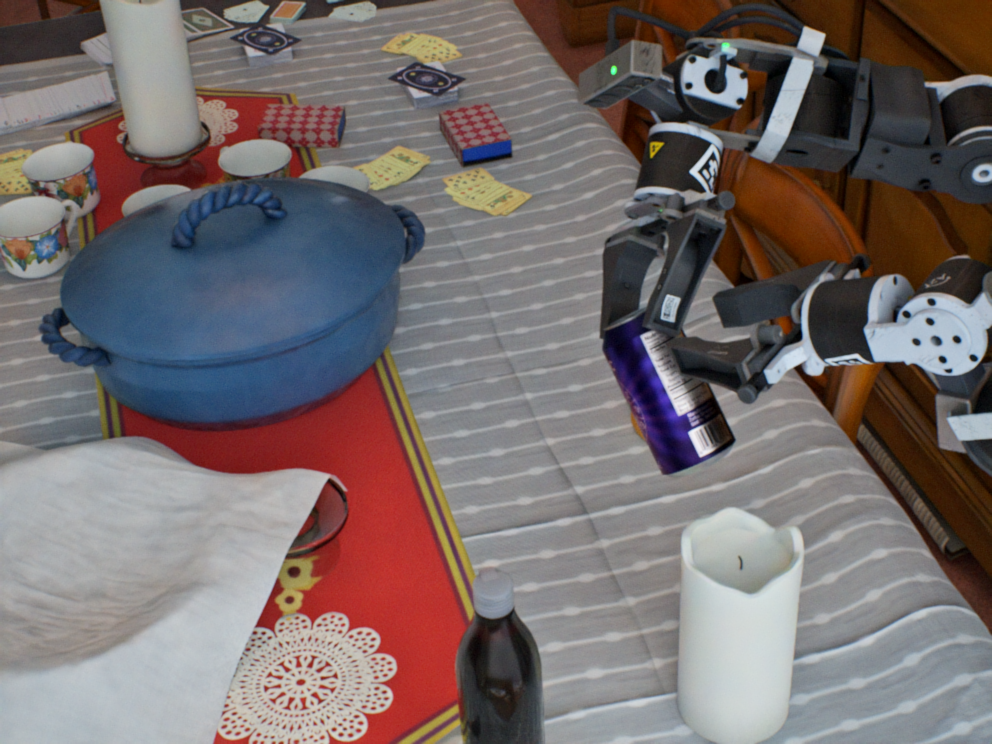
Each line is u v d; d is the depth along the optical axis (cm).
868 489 147.8
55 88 219.0
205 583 135.0
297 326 151.8
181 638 132.0
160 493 145.9
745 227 191.6
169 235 159.5
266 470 155.2
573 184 193.9
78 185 190.7
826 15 250.5
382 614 139.2
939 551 251.1
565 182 194.6
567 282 178.1
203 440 159.2
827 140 119.6
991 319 97.6
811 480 149.0
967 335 98.0
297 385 155.9
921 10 224.9
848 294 104.0
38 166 194.7
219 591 134.8
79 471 148.6
